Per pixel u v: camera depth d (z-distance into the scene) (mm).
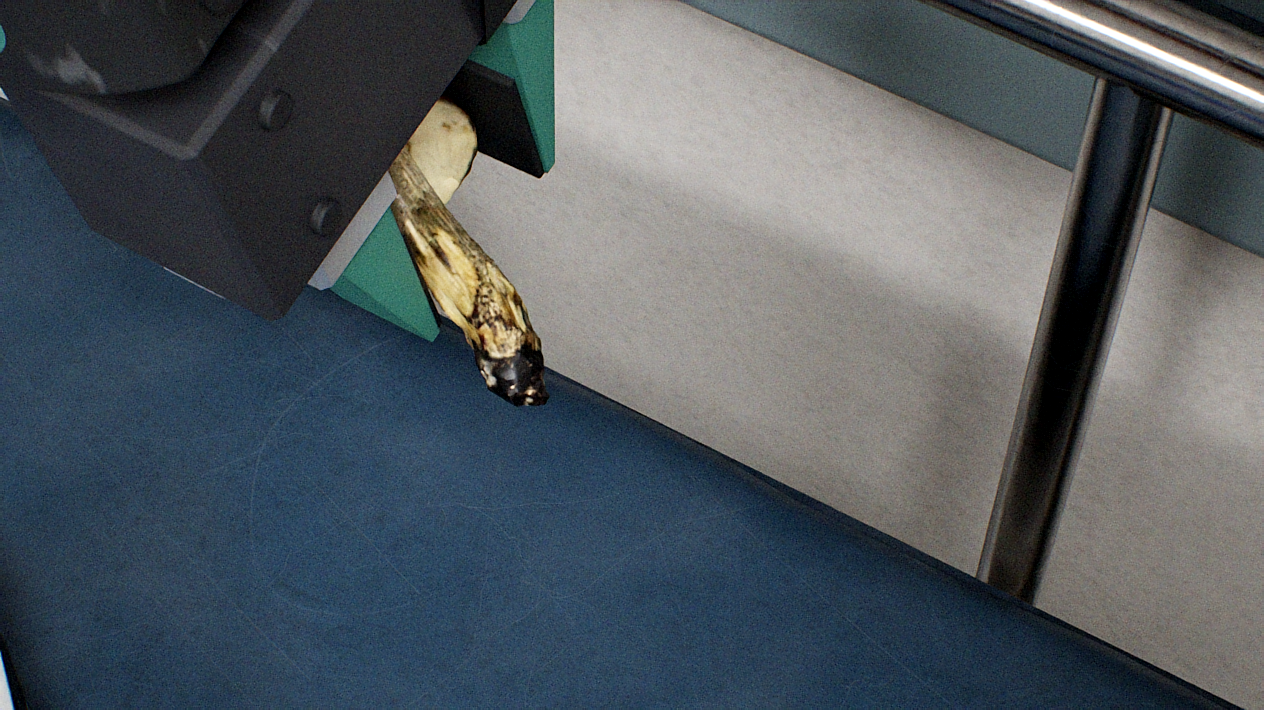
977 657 549
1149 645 834
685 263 823
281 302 373
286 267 370
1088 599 835
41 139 364
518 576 558
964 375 783
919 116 707
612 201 820
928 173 723
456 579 558
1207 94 483
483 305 436
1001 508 629
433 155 459
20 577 555
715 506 573
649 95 768
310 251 375
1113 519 794
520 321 439
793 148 749
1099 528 802
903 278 765
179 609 551
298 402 589
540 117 451
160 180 348
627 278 848
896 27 653
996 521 635
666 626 551
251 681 539
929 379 795
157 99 339
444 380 596
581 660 544
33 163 635
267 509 569
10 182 630
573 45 771
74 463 575
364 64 366
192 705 535
